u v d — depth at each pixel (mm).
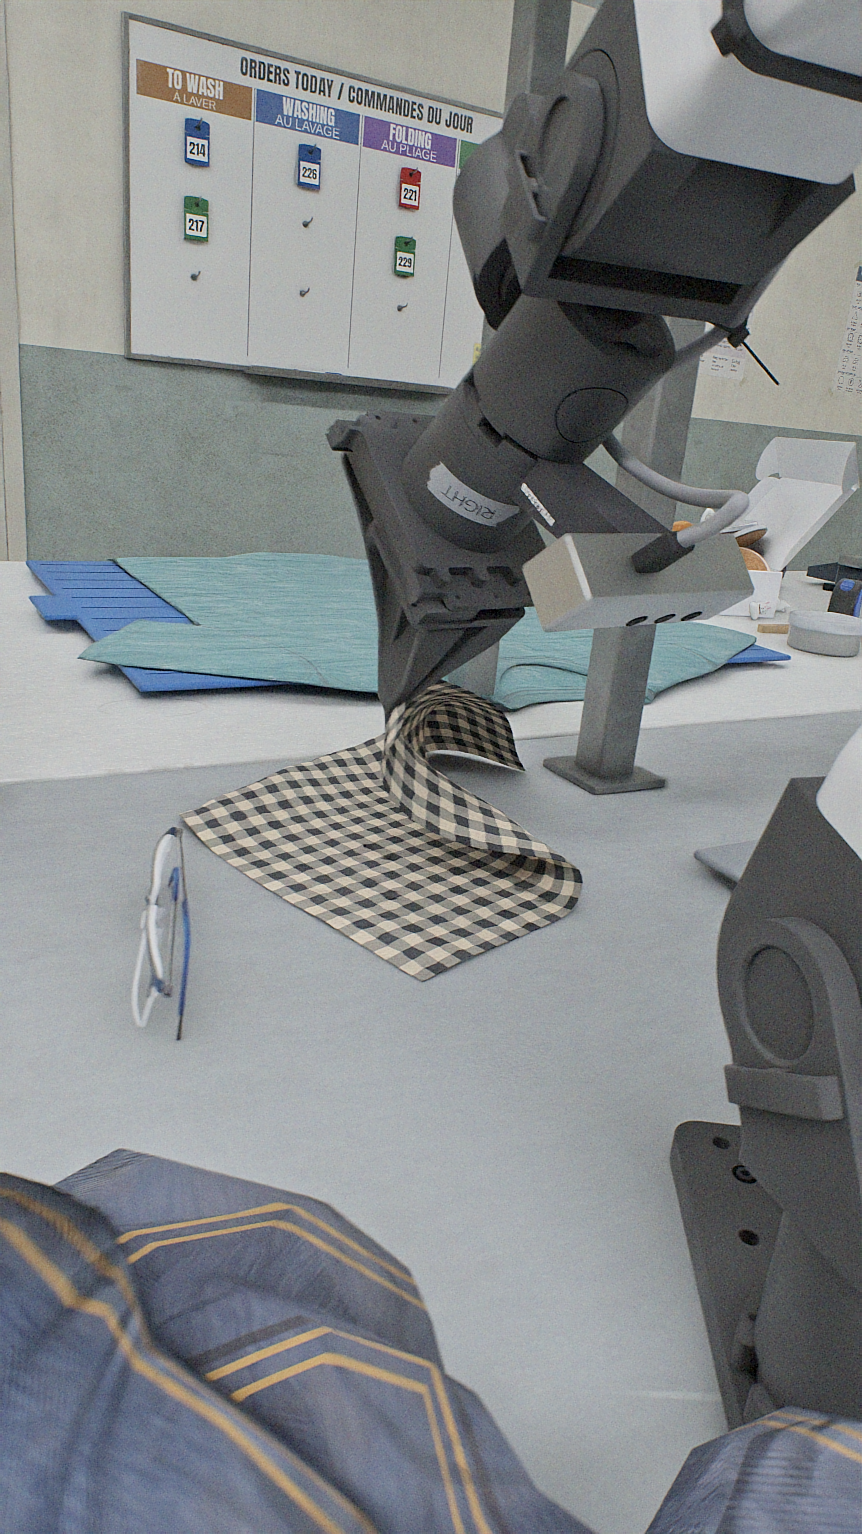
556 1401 245
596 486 371
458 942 451
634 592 332
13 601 1061
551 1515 172
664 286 331
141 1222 170
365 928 456
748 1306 253
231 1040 371
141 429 2597
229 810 556
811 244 3439
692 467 3505
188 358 2581
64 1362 147
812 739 830
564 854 560
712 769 730
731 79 240
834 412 3743
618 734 666
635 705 665
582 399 350
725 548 369
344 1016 392
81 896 464
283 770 608
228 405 2682
